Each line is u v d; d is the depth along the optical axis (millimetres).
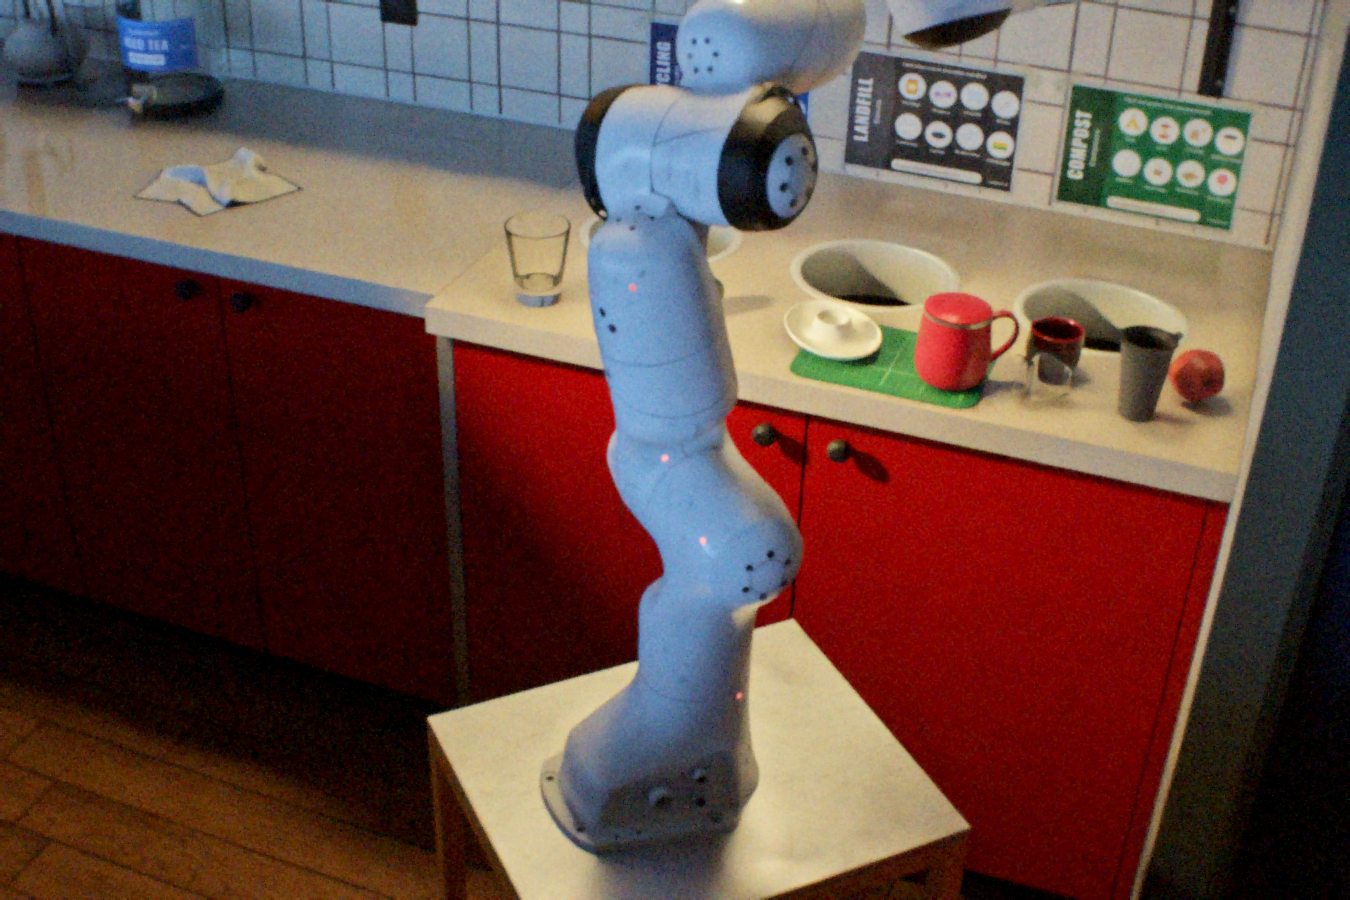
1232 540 1718
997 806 2307
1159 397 2053
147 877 2462
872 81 2558
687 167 1317
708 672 1555
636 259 1318
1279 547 1701
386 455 2453
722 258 2362
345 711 2809
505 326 2183
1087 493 2015
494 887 2474
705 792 1617
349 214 2468
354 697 2841
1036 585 2106
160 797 2612
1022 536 2079
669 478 1478
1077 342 2052
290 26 2900
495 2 2732
